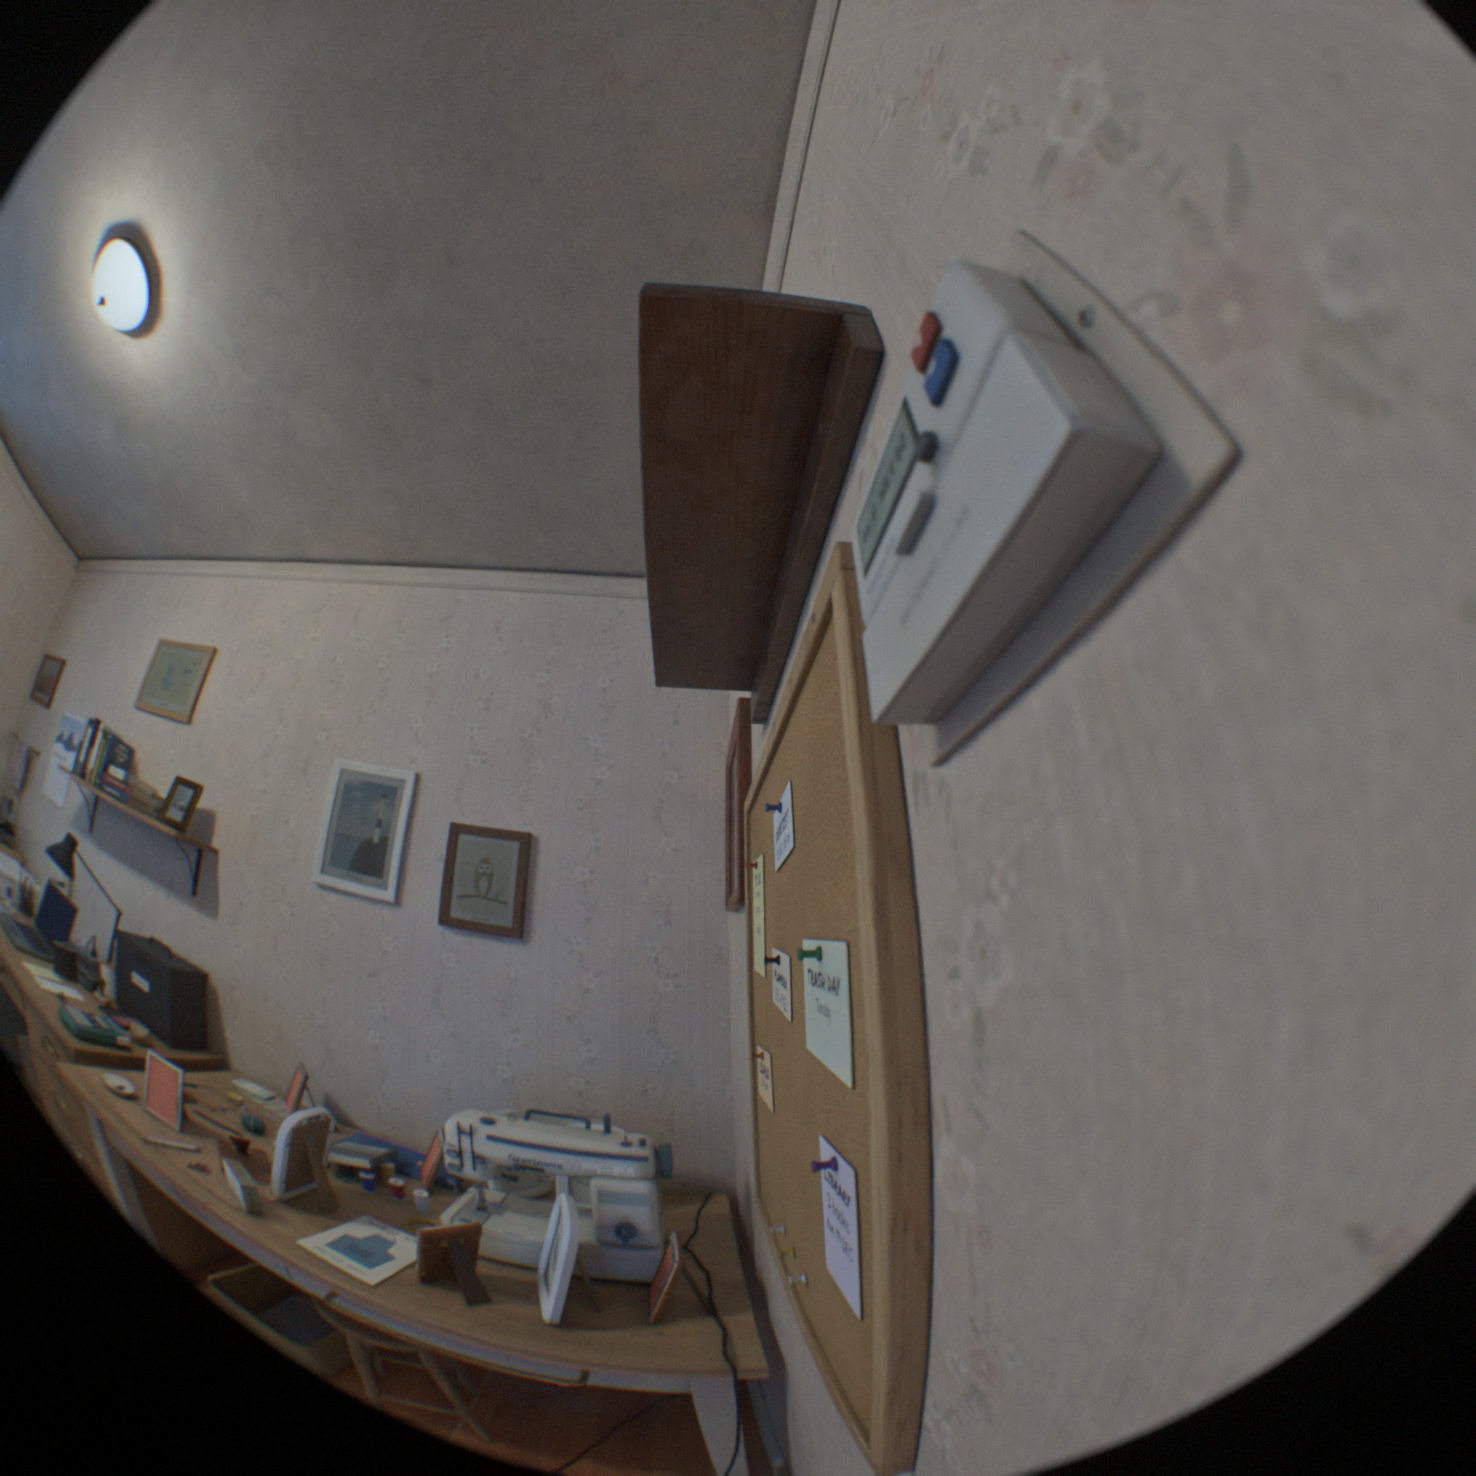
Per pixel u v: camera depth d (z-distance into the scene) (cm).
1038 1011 10.6
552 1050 92.2
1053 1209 6.9
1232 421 7.1
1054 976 10.5
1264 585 6.6
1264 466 6.5
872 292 30.0
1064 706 12.1
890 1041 15.8
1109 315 9.6
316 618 139.3
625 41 49.7
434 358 97.4
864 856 20.1
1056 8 7.9
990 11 11.4
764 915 49.8
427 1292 18.5
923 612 14.5
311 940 89.1
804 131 63.4
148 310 55.0
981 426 11.4
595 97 58.0
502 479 130.1
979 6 12.0
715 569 49.4
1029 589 12.0
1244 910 6.0
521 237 78.6
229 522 125.3
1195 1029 6.0
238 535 131.3
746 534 45.7
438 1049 84.7
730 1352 21.6
